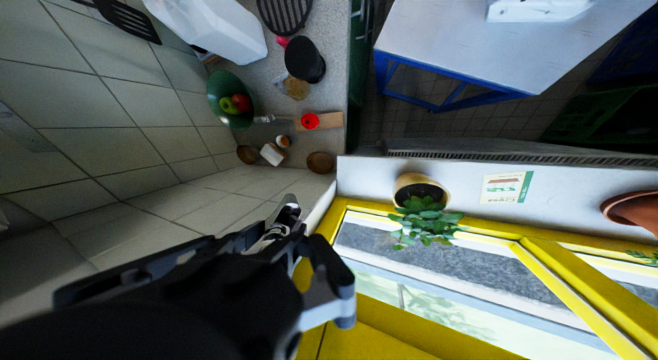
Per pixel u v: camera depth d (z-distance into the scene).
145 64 0.402
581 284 0.235
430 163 0.364
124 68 0.371
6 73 0.258
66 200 0.328
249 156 0.696
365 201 0.502
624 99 0.594
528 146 0.569
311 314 0.053
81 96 0.325
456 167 0.348
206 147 0.583
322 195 0.393
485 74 0.340
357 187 0.490
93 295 0.059
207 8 0.277
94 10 0.319
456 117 0.979
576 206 0.307
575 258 0.273
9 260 0.228
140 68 0.395
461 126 0.996
